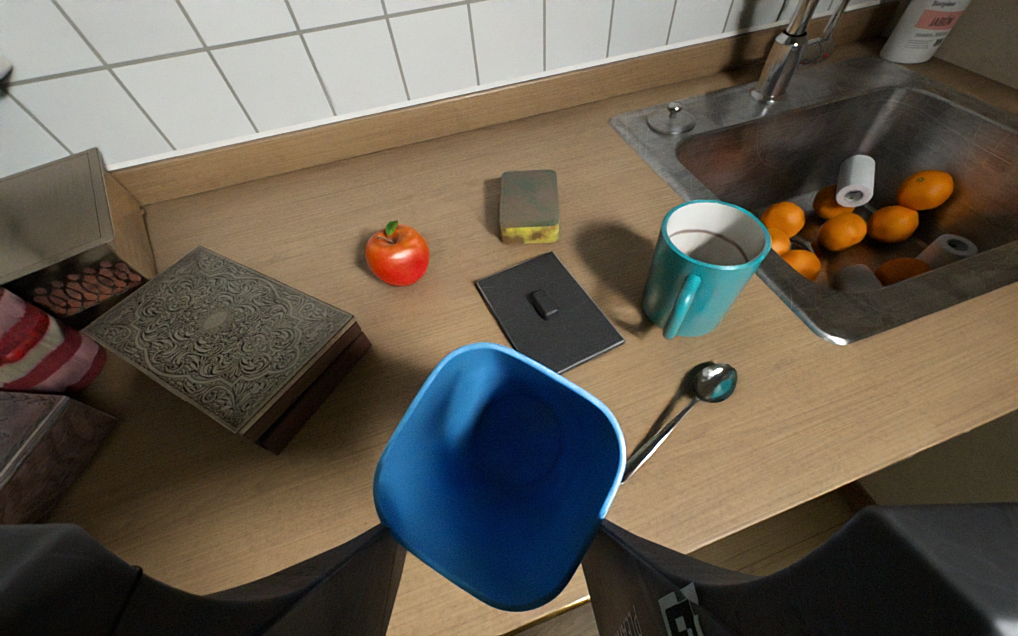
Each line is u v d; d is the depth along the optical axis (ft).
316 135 1.725
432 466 0.494
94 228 1.191
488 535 0.455
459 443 0.597
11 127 1.406
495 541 0.449
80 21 1.269
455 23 1.606
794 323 1.174
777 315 1.195
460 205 1.596
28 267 1.102
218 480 0.995
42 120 1.419
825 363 1.092
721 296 1.001
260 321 1.090
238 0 1.351
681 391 1.067
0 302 0.969
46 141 1.466
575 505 0.433
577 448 0.548
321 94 1.640
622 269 1.341
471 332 1.221
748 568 3.260
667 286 1.051
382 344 1.213
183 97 1.500
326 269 1.421
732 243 1.103
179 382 0.978
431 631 0.792
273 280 1.188
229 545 0.906
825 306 1.195
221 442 1.054
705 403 1.043
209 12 1.350
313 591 0.223
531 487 0.636
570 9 1.704
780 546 3.339
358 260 1.439
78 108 1.426
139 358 1.035
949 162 1.890
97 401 1.150
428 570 0.855
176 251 1.526
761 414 1.017
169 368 1.008
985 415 0.983
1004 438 2.336
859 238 1.949
